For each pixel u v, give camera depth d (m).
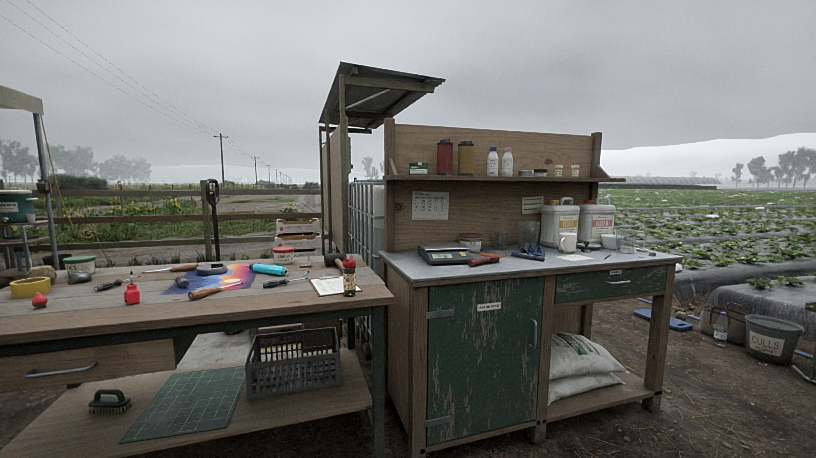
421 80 2.978
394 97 3.598
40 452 1.208
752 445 1.612
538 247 1.782
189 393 1.548
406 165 1.775
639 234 6.416
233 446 1.586
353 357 1.883
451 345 1.392
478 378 1.453
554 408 1.673
